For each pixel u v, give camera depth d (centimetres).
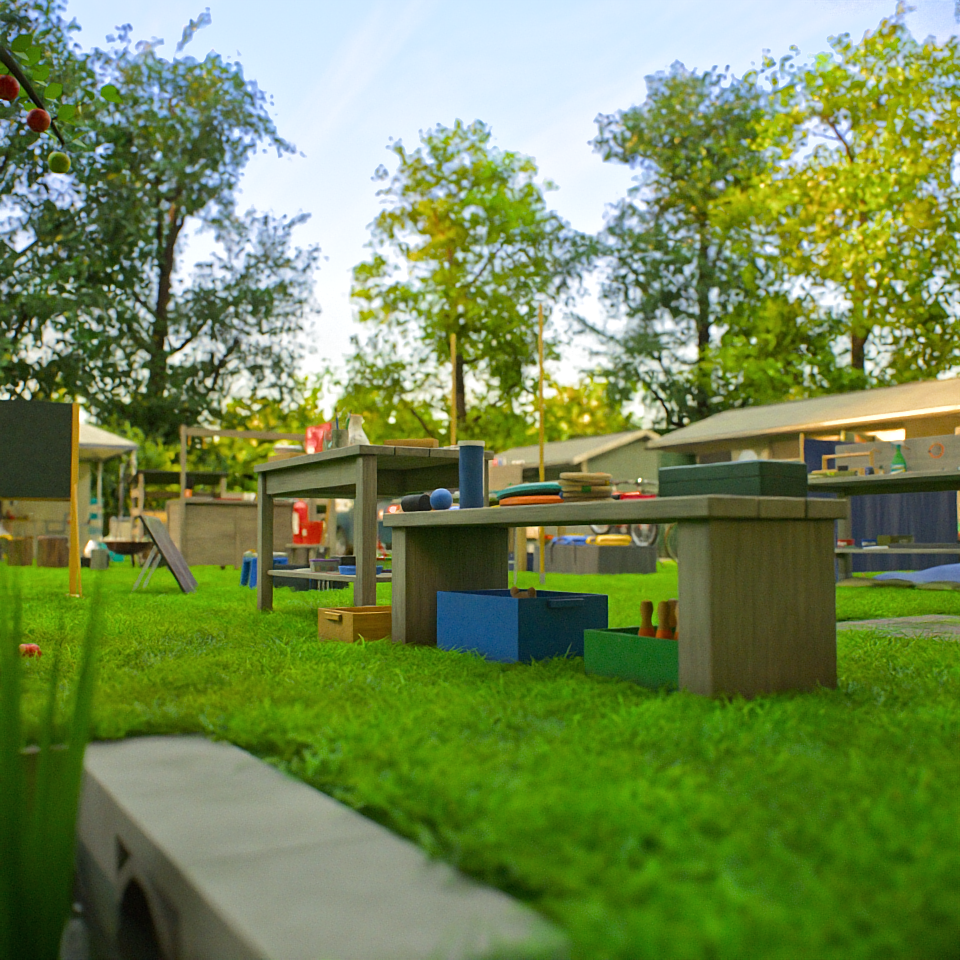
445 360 3377.4
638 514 220.1
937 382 1685.1
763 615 211.5
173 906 114.2
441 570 326.5
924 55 2449.6
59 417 594.7
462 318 2964.4
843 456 709.5
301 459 419.7
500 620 281.8
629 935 80.6
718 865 101.3
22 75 299.9
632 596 554.8
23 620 380.8
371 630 330.9
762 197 2711.1
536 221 2950.7
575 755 153.5
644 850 108.2
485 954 78.3
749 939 81.6
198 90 2648.2
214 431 1058.7
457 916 93.4
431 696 206.1
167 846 114.6
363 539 370.4
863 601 495.2
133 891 131.2
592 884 96.1
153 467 2087.5
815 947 77.6
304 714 177.8
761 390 2444.5
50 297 1918.7
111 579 774.6
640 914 81.9
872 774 132.5
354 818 127.2
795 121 2532.1
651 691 232.1
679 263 2729.0
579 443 2444.4
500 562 338.6
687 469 237.7
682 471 239.0
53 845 109.1
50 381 2258.6
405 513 315.6
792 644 215.9
